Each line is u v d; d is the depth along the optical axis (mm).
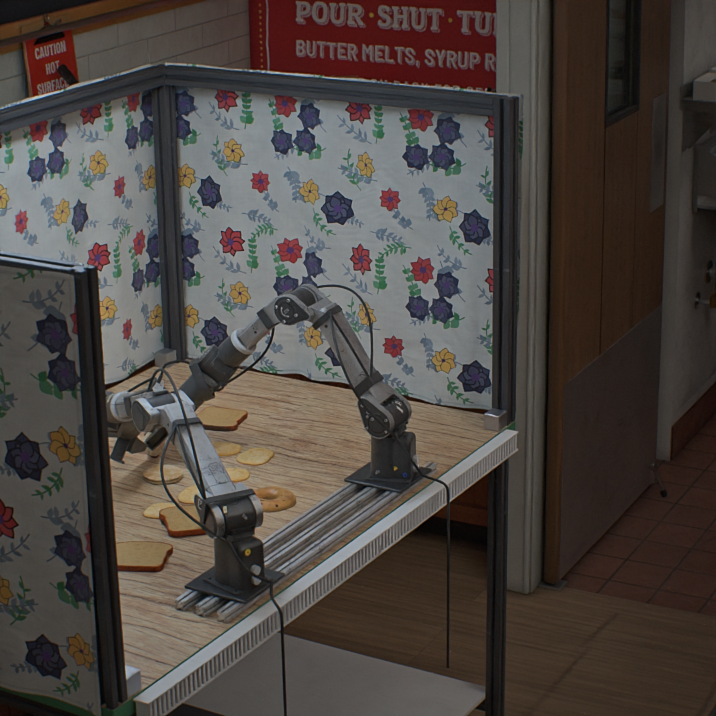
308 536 3450
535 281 4961
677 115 5794
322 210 4165
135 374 4686
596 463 5427
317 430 4014
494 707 4258
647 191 5501
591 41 4915
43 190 3989
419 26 5753
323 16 5900
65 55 5126
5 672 2936
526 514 5171
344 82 3987
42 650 2892
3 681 2946
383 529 3528
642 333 5640
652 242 5609
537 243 4924
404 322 4152
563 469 5180
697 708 4618
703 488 5950
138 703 2923
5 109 3790
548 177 4926
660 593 5241
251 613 3202
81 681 2869
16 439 2771
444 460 3842
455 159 3966
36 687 2923
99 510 2769
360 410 3642
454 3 5674
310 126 4126
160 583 3311
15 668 2923
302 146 4155
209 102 4240
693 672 4797
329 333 3645
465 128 3927
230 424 4021
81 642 2842
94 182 4154
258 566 3211
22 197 3934
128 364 4358
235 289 4355
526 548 5205
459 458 3850
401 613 5158
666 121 5574
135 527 3543
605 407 5427
